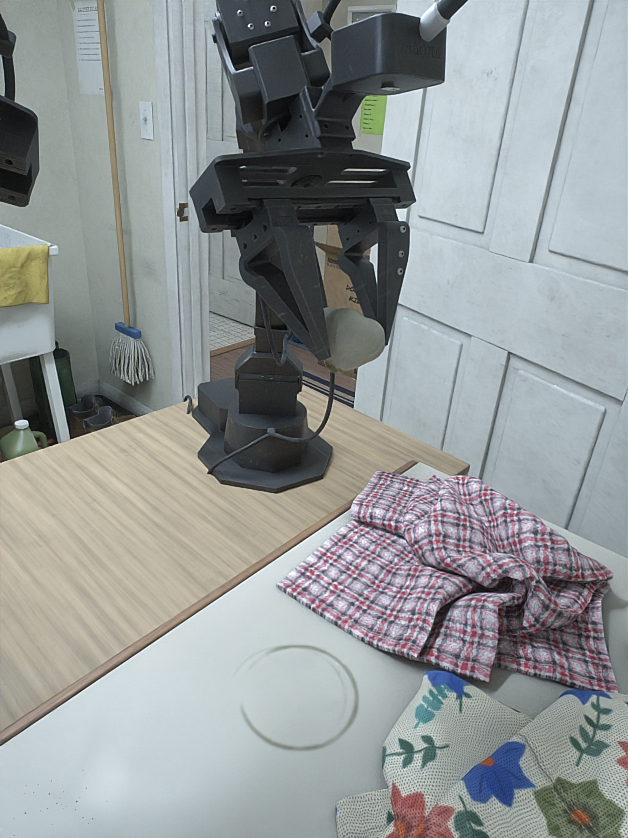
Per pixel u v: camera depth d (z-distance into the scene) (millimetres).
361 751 420
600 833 361
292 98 347
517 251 1155
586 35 972
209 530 800
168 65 1840
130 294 2394
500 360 1246
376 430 1075
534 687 477
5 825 364
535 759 397
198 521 815
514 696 468
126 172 2159
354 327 356
